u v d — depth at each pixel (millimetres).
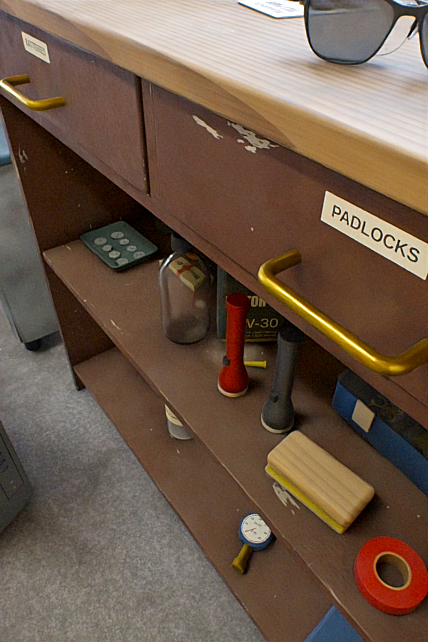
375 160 221
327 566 500
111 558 898
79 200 906
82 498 984
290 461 552
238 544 829
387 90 267
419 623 462
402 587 467
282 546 827
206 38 351
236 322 580
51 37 482
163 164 402
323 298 306
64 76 494
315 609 756
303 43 342
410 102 253
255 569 799
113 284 845
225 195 347
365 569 479
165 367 702
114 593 854
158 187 431
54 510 965
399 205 233
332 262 286
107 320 776
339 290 291
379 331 277
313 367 705
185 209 402
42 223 887
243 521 834
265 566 803
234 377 640
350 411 616
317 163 265
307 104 249
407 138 217
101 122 466
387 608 460
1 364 1253
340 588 485
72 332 1073
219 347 733
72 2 449
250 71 291
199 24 385
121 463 1044
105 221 966
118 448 1071
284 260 301
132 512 963
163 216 450
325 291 301
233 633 810
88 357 1145
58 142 823
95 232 943
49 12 437
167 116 368
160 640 802
